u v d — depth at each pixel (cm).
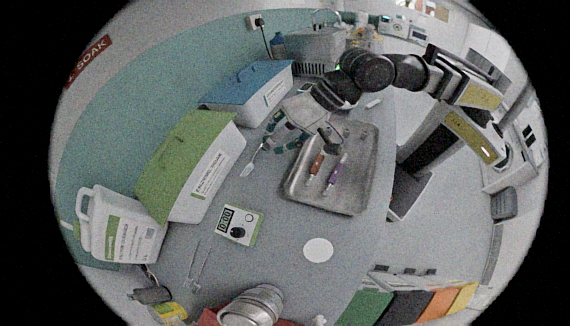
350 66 16.8
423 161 76.0
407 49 144.3
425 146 68.3
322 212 28.8
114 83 12.1
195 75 35.7
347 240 25.3
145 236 20.4
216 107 36.8
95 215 8.1
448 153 56.4
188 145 26.4
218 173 31.6
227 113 29.8
